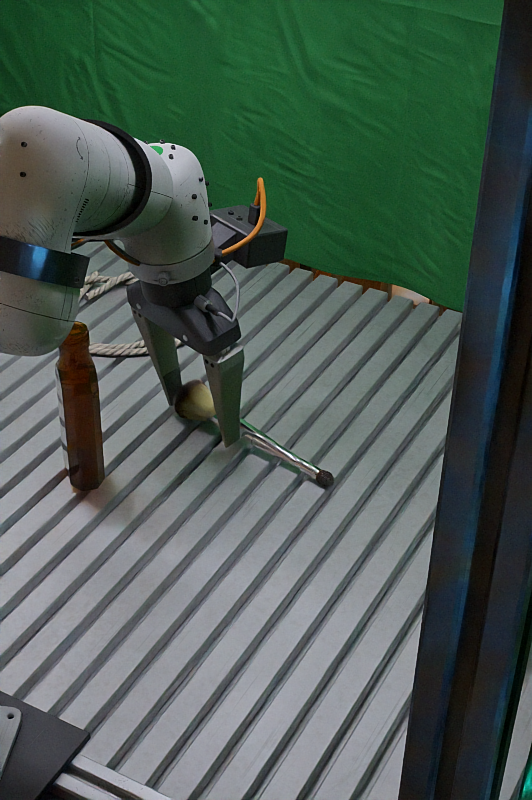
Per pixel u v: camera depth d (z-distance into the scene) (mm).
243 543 1063
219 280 1445
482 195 294
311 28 1313
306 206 1435
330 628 976
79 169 784
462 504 345
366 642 965
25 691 926
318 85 1342
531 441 323
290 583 1018
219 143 1448
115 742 878
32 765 815
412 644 964
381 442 1185
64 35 1483
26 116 779
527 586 353
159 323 1095
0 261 770
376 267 1442
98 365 1287
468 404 327
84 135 797
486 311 310
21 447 1166
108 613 985
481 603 370
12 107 1593
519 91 276
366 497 1128
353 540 1065
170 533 1079
